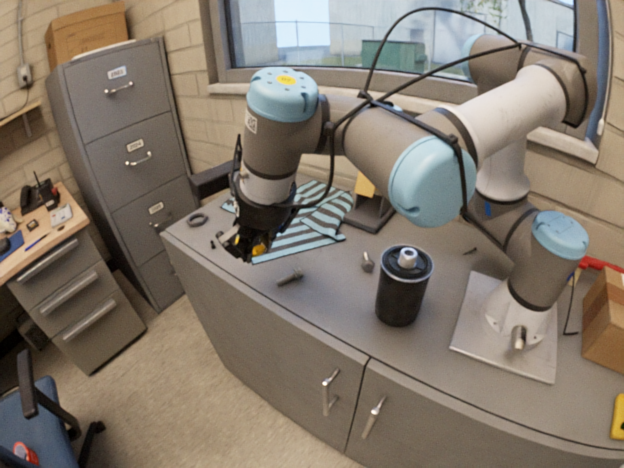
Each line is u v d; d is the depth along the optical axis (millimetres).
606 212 422
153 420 985
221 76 963
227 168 395
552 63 185
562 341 380
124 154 1061
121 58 887
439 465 462
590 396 279
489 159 357
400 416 434
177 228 723
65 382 1059
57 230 863
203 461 864
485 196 386
